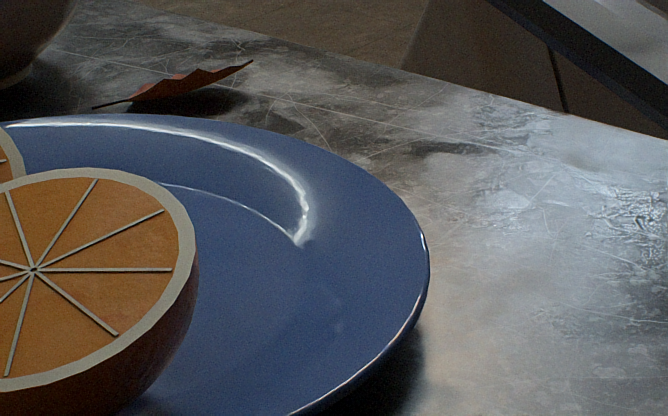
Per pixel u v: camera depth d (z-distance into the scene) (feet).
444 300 1.252
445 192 1.450
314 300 1.196
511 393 1.119
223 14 11.185
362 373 1.052
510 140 1.569
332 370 1.064
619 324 1.212
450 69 3.222
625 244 1.344
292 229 1.317
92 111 1.658
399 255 1.227
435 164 1.513
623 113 3.007
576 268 1.302
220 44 1.862
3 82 1.724
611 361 1.159
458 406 1.103
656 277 1.285
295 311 1.186
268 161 1.420
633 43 0.928
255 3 11.428
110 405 0.974
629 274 1.291
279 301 1.202
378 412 1.097
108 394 0.958
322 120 1.625
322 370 1.068
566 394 1.116
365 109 1.653
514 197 1.438
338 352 1.094
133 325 0.954
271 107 1.662
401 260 1.218
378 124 1.613
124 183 1.080
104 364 0.934
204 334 1.155
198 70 1.643
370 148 1.552
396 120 1.623
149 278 0.989
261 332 1.157
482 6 3.035
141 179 1.080
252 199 1.373
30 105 1.677
